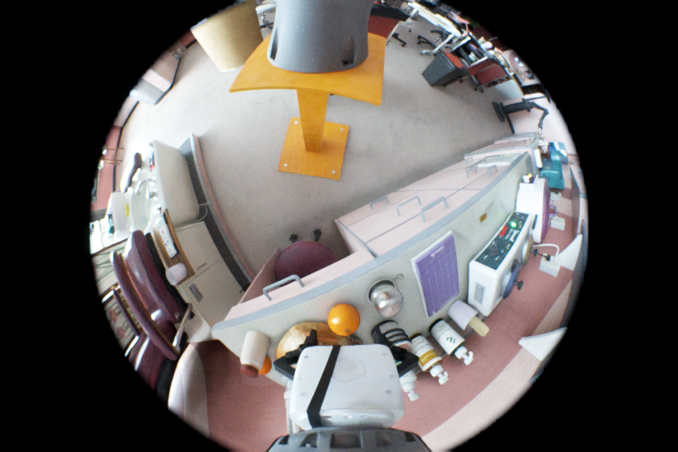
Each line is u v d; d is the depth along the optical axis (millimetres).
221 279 817
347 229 712
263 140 937
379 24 219
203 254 741
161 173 434
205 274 689
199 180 801
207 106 745
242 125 877
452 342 252
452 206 380
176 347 215
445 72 692
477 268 286
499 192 319
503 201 330
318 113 478
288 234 1093
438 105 1067
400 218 497
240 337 268
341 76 213
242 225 1025
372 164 1093
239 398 262
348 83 219
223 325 268
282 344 236
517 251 235
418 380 248
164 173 463
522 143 489
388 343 160
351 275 292
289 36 104
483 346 214
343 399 66
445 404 125
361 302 291
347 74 213
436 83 924
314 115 496
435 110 1074
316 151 977
